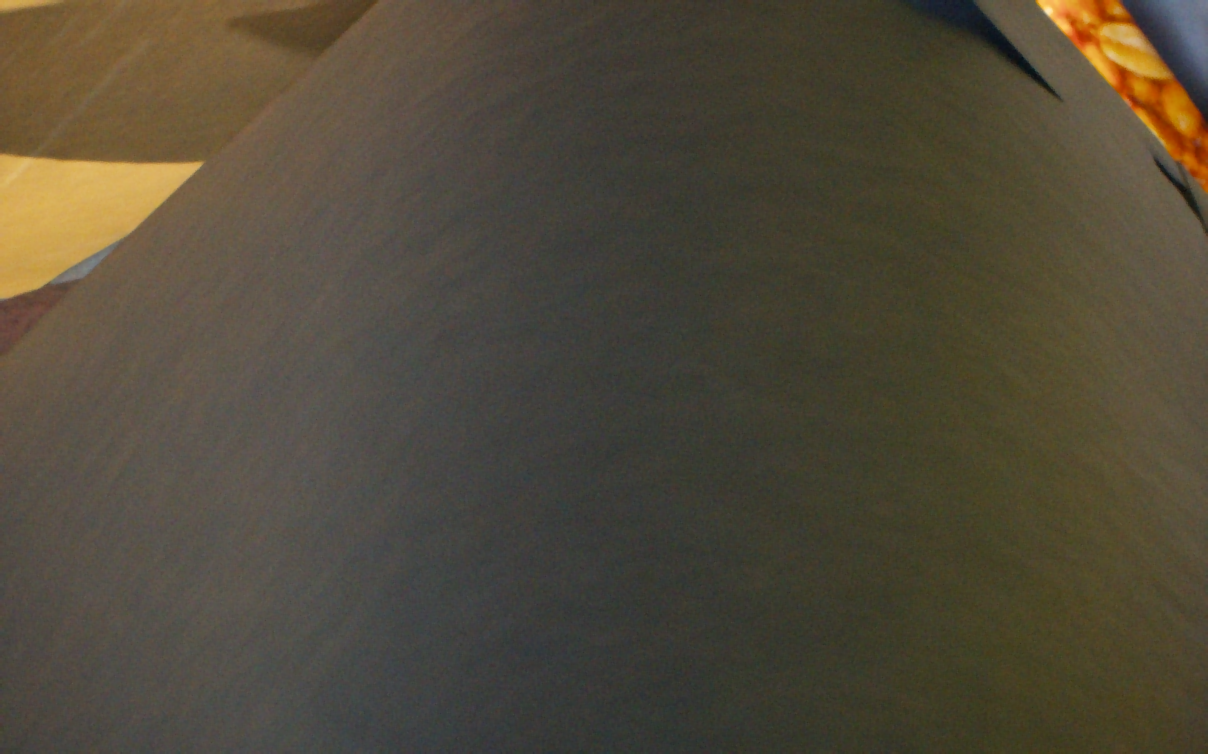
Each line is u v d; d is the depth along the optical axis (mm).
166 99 456
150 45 426
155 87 448
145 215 529
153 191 511
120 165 486
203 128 481
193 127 478
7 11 387
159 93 452
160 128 472
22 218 499
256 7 426
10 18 390
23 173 469
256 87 468
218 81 457
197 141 487
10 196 480
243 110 479
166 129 474
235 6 422
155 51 430
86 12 400
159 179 504
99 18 405
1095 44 340
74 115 447
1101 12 343
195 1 413
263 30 439
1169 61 350
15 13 389
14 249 523
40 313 378
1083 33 340
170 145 484
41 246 527
